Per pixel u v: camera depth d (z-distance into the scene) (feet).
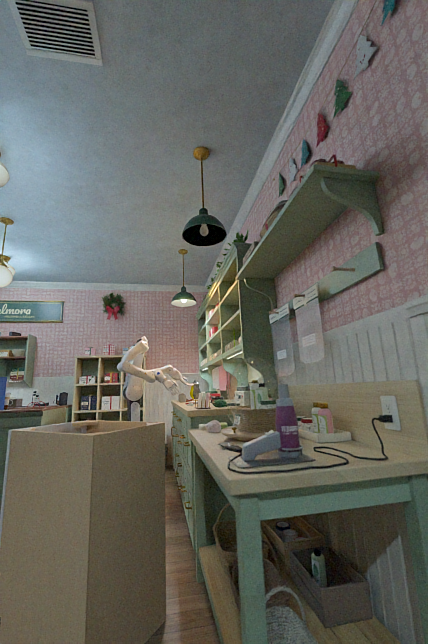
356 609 3.482
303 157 5.405
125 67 4.970
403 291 3.290
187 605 4.648
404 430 3.201
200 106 5.724
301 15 4.349
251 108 5.806
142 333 14.763
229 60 4.928
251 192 8.194
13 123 5.904
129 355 8.610
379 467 2.778
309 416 5.214
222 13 4.293
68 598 3.470
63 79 5.115
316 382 5.077
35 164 6.991
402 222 3.302
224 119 6.025
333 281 4.488
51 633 3.507
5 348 13.443
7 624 3.920
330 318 4.688
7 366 13.291
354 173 3.555
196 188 8.077
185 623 4.284
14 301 13.943
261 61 4.961
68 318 14.280
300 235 4.971
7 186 7.682
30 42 4.508
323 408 4.173
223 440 4.464
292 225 4.651
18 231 9.810
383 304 3.584
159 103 5.630
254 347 6.705
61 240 10.504
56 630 3.477
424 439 2.957
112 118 5.899
